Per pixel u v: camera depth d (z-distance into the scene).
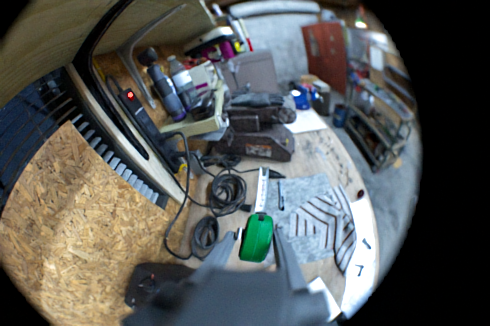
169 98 0.347
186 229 0.470
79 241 0.134
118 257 0.194
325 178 0.340
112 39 0.187
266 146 0.494
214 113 0.330
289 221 0.323
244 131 0.531
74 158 0.171
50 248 0.074
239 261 0.304
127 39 0.238
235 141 0.578
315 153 0.436
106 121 0.238
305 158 0.451
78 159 0.178
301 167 0.436
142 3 0.110
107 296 0.112
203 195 0.567
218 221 0.447
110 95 0.248
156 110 0.433
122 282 0.167
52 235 0.090
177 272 0.223
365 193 0.175
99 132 0.255
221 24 1.298
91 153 0.206
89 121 0.234
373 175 0.476
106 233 0.194
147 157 0.343
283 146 0.446
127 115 0.279
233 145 0.605
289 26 1.668
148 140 0.335
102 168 0.226
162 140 0.366
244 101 0.478
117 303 0.117
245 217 0.414
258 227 0.108
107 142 0.276
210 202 0.483
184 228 0.471
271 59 0.684
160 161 0.393
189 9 0.207
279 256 0.063
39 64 0.058
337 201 0.254
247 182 0.519
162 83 0.321
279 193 0.414
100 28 0.106
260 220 0.119
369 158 0.606
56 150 0.137
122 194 0.260
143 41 0.322
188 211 0.521
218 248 0.095
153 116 0.416
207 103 0.312
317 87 1.355
